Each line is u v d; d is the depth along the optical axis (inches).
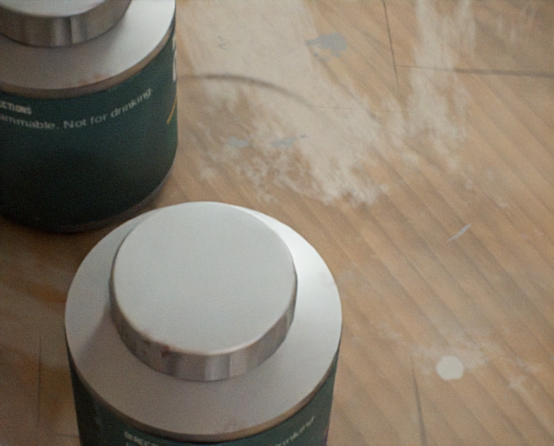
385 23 20.37
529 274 18.01
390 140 19.15
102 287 14.41
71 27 15.93
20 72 16.06
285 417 13.88
